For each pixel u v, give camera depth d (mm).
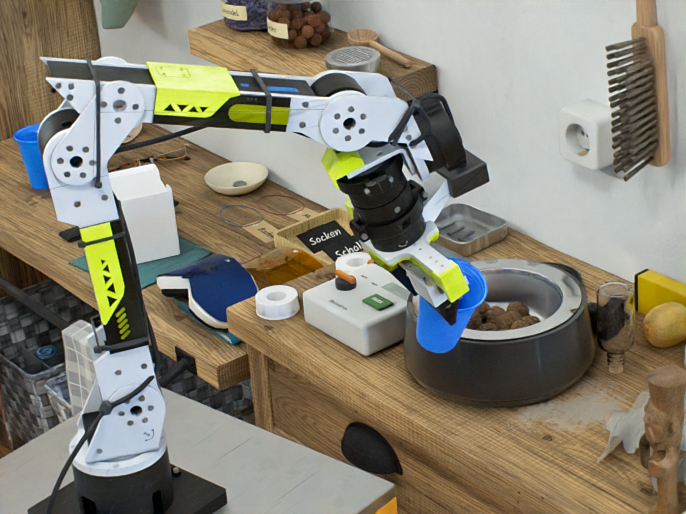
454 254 2157
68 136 1584
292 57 2377
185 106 1599
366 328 2024
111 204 1626
